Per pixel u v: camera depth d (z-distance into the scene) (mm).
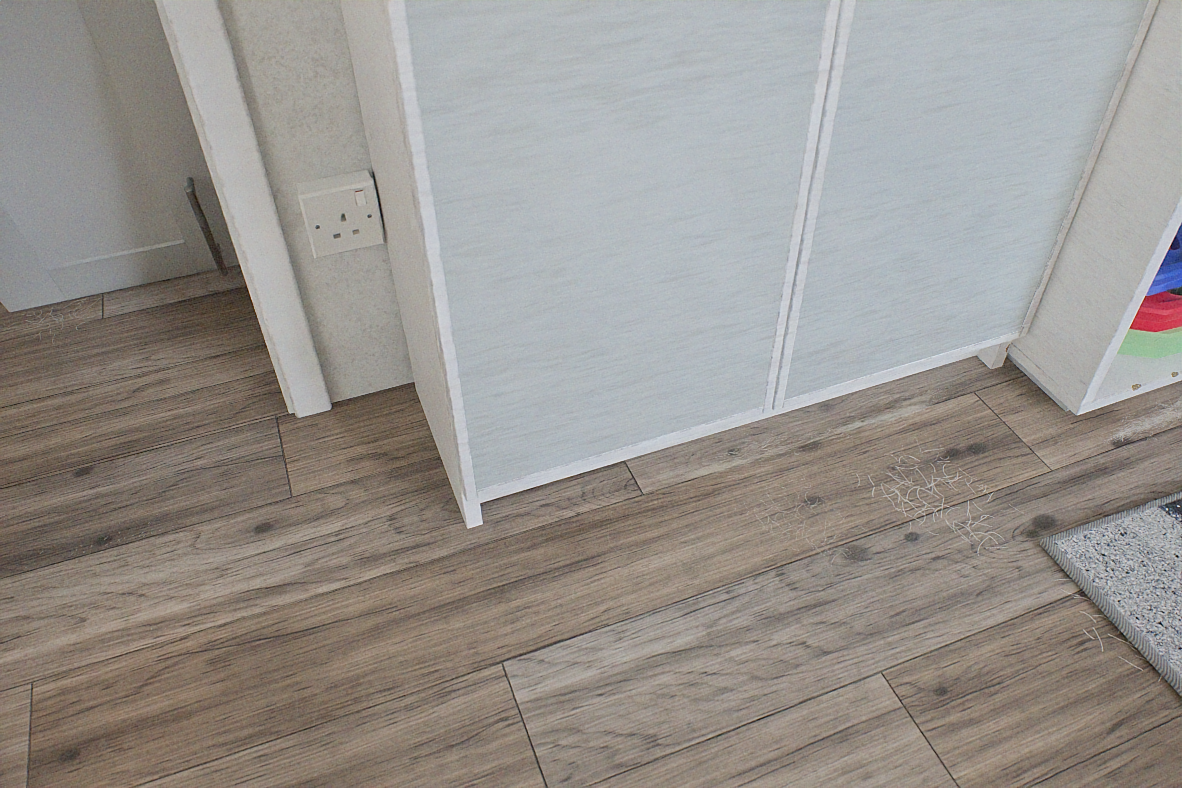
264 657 1001
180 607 1048
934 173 998
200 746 928
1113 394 1229
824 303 1070
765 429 1243
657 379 1050
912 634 1013
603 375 1013
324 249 1091
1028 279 1187
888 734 930
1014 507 1141
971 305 1178
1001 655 993
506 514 1142
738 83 832
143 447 1231
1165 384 1263
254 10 925
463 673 985
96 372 1341
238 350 1374
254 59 955
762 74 835
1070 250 1162
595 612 1039
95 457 1218
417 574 1078
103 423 1264
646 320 983
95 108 1173
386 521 1136
